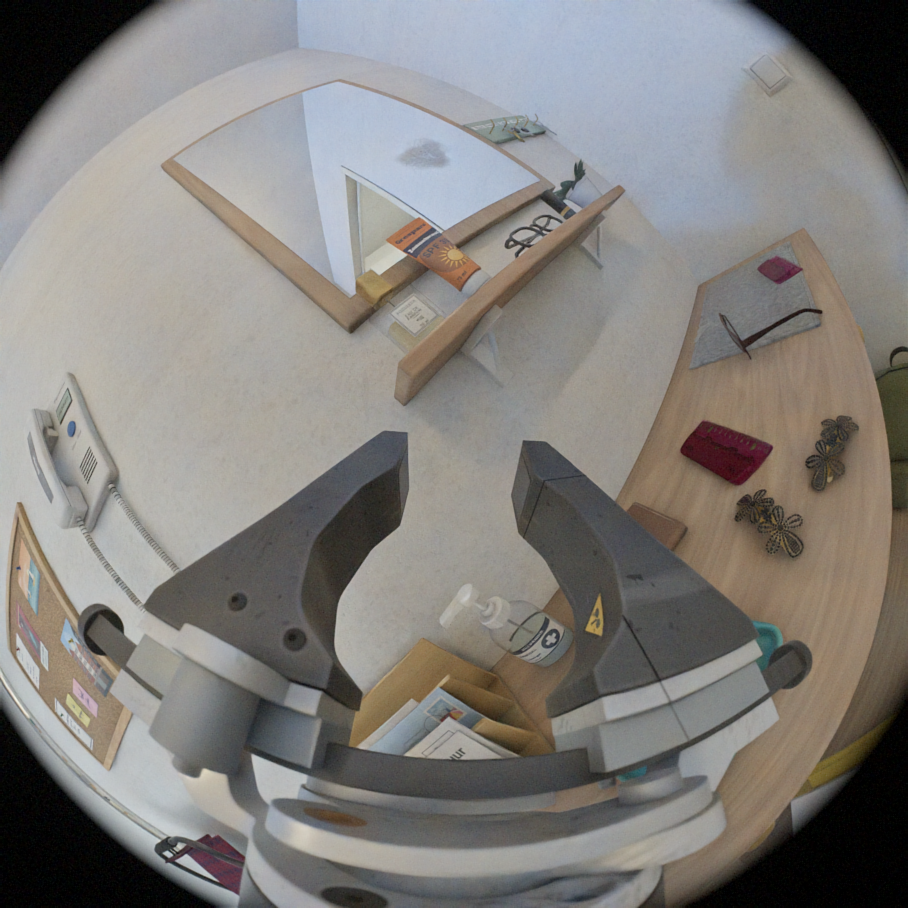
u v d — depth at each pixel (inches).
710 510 8.59
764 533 5.41
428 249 10.75
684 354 17.08
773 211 9.47
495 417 13.43
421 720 7.34
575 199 14.33
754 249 13.61
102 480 7.37
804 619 2.84
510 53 11.35
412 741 6.93
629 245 18.32
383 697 9.24
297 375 11.45
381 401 12.25
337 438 11.64
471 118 16.53
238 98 11.12
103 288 8.21
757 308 11.08
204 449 10.02
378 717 8.96
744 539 6.41
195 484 9.73
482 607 9.54
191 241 10.25
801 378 6.66
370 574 11.32
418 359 8.37
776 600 4.04
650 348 16.99
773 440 7.19
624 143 14.95
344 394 11.89
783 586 4.08
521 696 9.11
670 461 12.56
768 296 10.32
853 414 3.64
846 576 2.20
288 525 2.12
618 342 16.13
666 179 15.31
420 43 12.53
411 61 15.29
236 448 10.46
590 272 16.37
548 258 12.19
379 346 12.47
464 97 17.12
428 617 11.66
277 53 12.59
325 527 2.18
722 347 13.08
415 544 11.94
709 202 13.96
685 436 12.58
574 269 16.01
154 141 8.53
